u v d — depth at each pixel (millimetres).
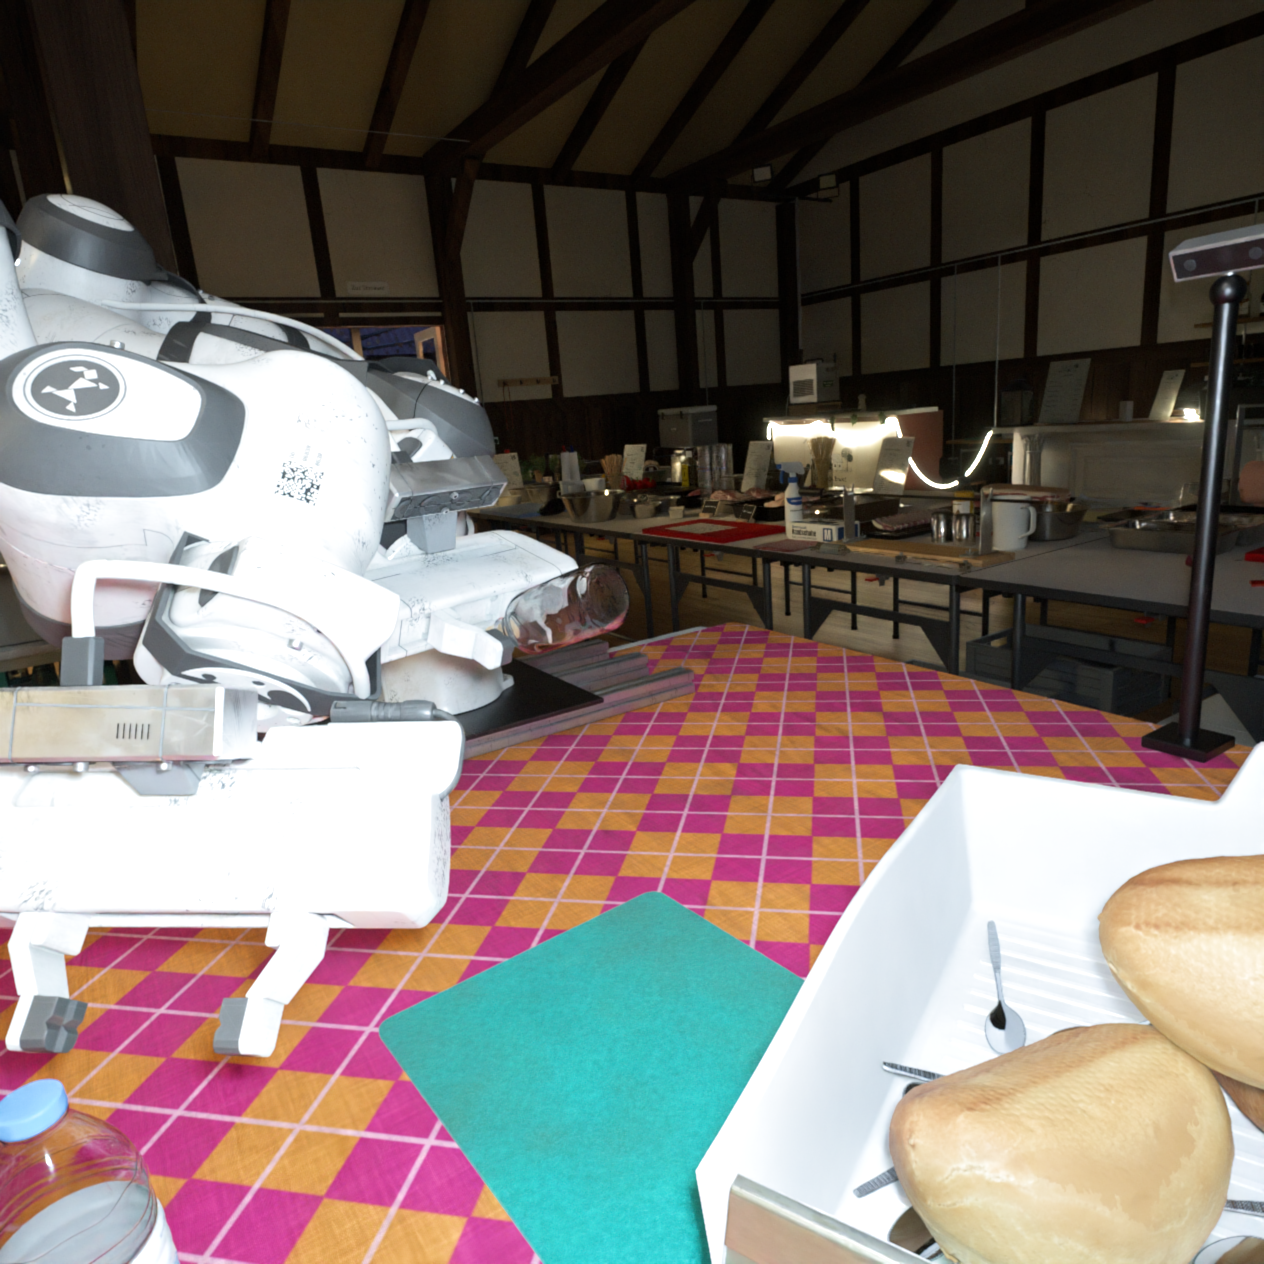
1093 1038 376
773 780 857
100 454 355
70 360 369
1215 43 6603
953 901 572
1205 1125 334
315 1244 404
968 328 8829
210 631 345
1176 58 6836
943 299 9001
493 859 747
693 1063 492
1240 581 1988
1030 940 575
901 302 9439
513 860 742
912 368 9493
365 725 349
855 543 2789
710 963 579
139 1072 525
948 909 561
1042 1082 341
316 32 6513
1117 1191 305
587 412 9552
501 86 7441
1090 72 7382
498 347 8862
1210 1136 331
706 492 4369
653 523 3844
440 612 521
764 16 7678
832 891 657
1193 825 531
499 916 660
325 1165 447
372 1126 470
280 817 329
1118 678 3043
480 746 981
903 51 8490
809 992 381
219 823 330
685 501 4287
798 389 7524
